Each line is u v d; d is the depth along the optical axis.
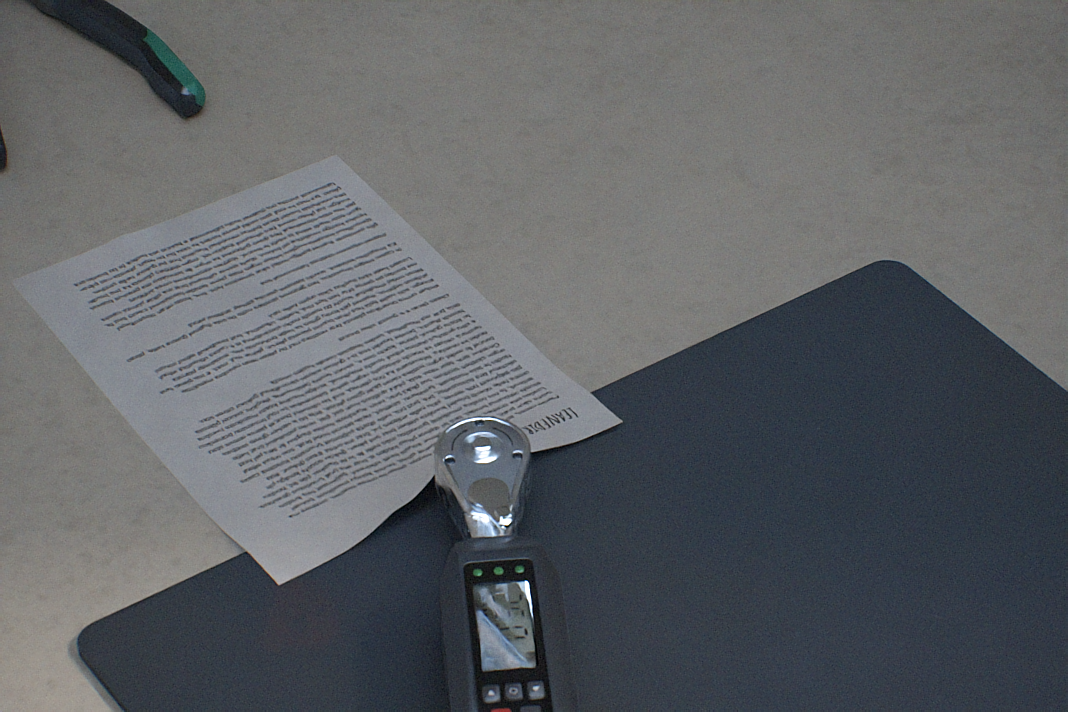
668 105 1.330
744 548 1.117
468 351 1.207
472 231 1.265
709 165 1.297
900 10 1.382
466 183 1.290
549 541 1.121
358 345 1.210
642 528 1.126
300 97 1.337
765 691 1.064
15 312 1.229
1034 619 1.089
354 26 1.378
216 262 1.251
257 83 1.345
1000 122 1.318
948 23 1.374
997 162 1.297
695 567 1.110
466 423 1.124
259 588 1.105
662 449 1.158
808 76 1.345
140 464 1.160
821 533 1.123
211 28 1.378
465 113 1.327
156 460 1.162
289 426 1.174
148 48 1.335
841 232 1.262
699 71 1.349
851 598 1.098
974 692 1.063
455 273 1.244
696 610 1.094
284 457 1.162
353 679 1.070
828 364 1.194
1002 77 1.343
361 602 1.099
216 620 1.093
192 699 1.064
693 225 1.267
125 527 1.135
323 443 1.167
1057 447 1.157
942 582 1.103
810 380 1.187
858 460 1.152
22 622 1.099
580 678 1.069
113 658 1.079
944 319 1.214
